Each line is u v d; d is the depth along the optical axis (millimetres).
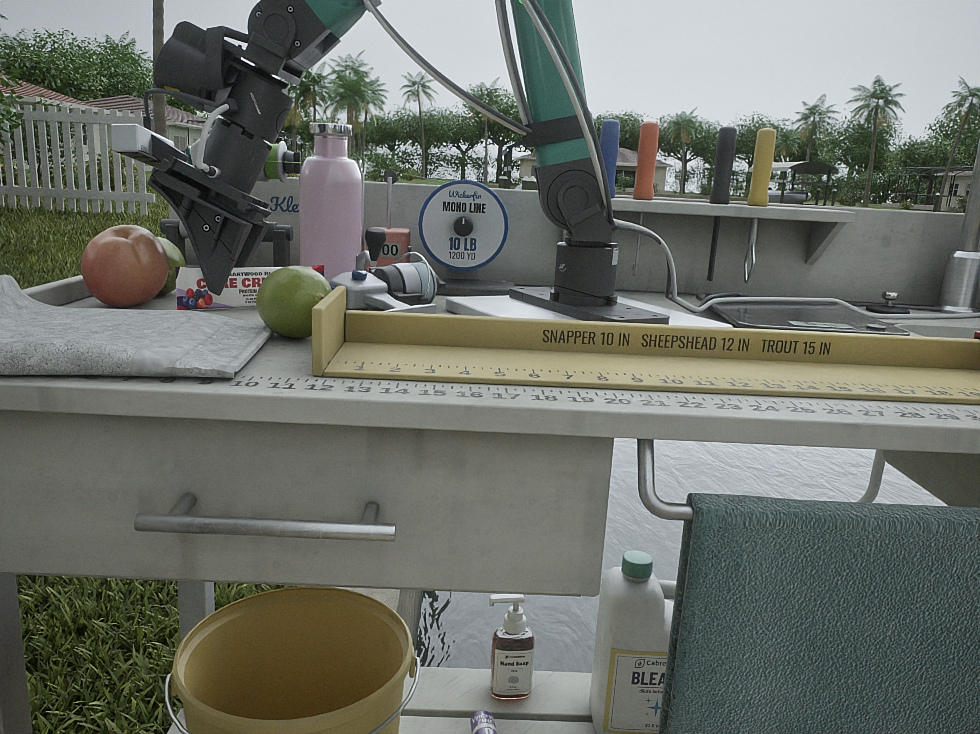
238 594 2148
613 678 1042
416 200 1041
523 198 1043
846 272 1073
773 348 658
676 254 1064
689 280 1073
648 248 1061
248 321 688
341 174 835
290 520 504
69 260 5465
